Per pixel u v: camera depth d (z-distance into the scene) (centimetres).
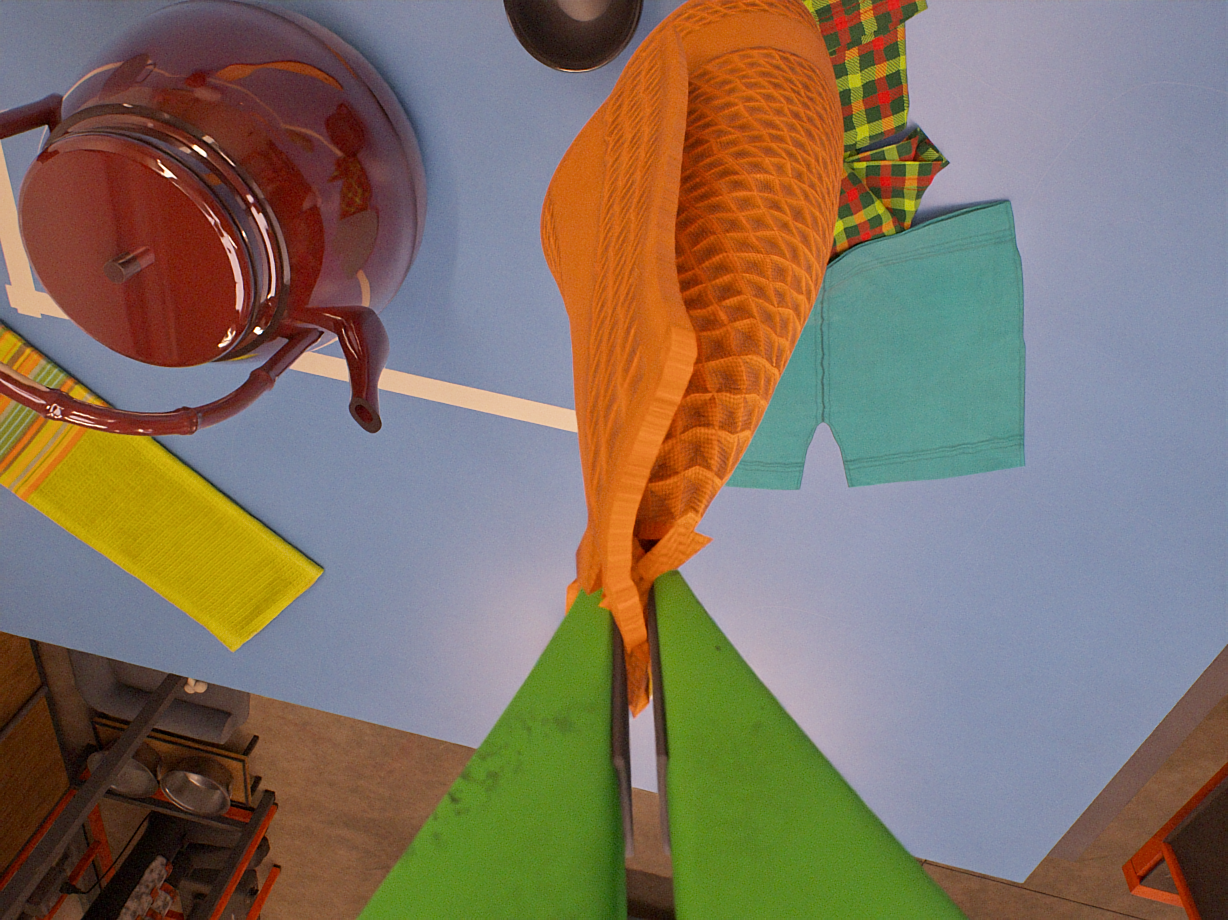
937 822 86.6
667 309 10.2
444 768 242.3
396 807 256.7
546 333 62.8
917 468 63.9
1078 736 77.1
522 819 8.6
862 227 52.5
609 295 15.9
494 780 9.0
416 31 52.7
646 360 10.4
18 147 60.9
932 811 85.8
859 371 60.5
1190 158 50.2
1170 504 62.9
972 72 49.4
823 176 25.5
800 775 8.8
